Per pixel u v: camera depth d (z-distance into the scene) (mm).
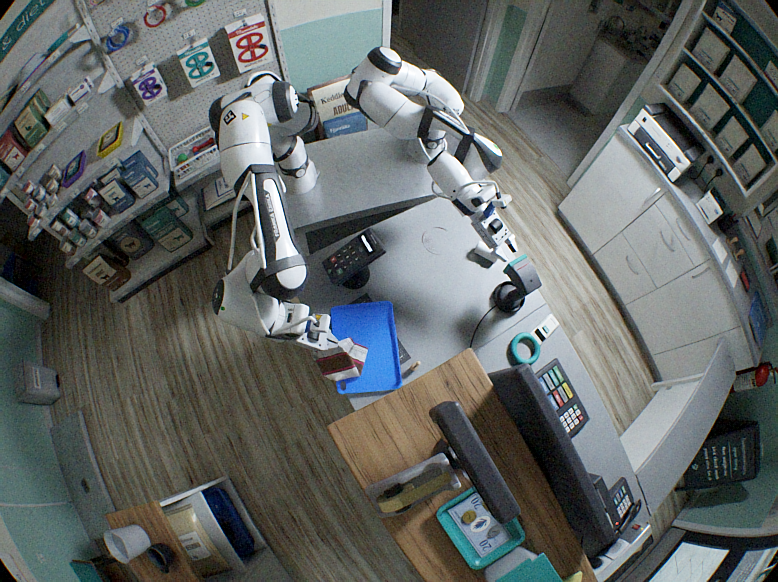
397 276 969
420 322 920
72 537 743
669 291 1270
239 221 1869
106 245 1367
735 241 878
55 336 1491
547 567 326
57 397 1291
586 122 2448
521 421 531
